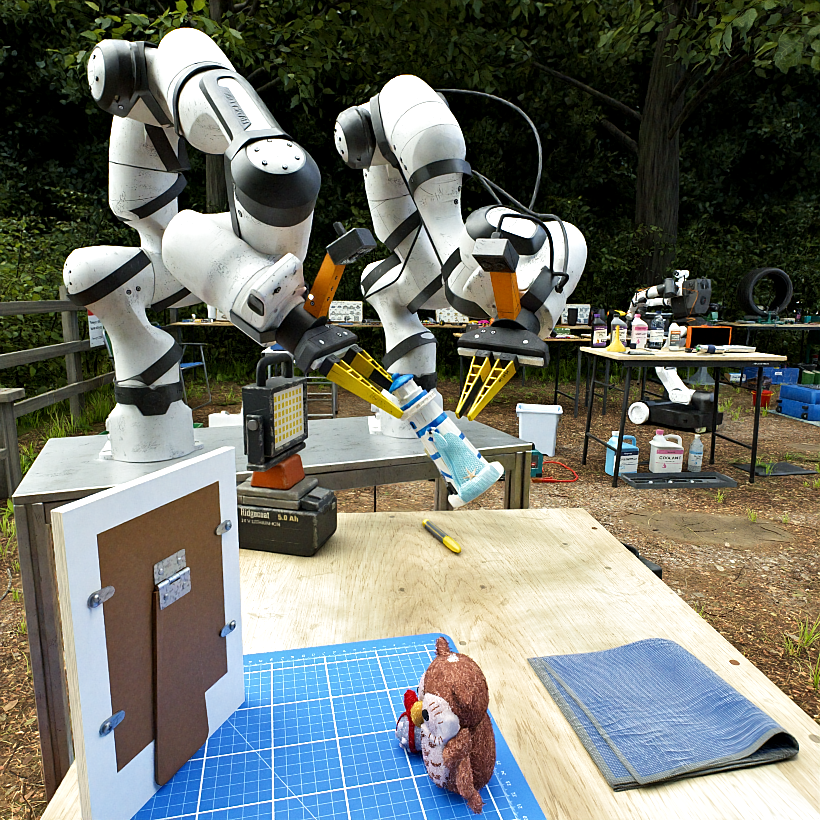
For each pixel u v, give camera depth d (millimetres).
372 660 578
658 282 8898
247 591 711
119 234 7328
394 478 1178
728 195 11612
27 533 940
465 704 395
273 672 558
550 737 484
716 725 488
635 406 5578
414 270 1238
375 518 946
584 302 8892
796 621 2213
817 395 5743
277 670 561
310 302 695
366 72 10205
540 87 9511
